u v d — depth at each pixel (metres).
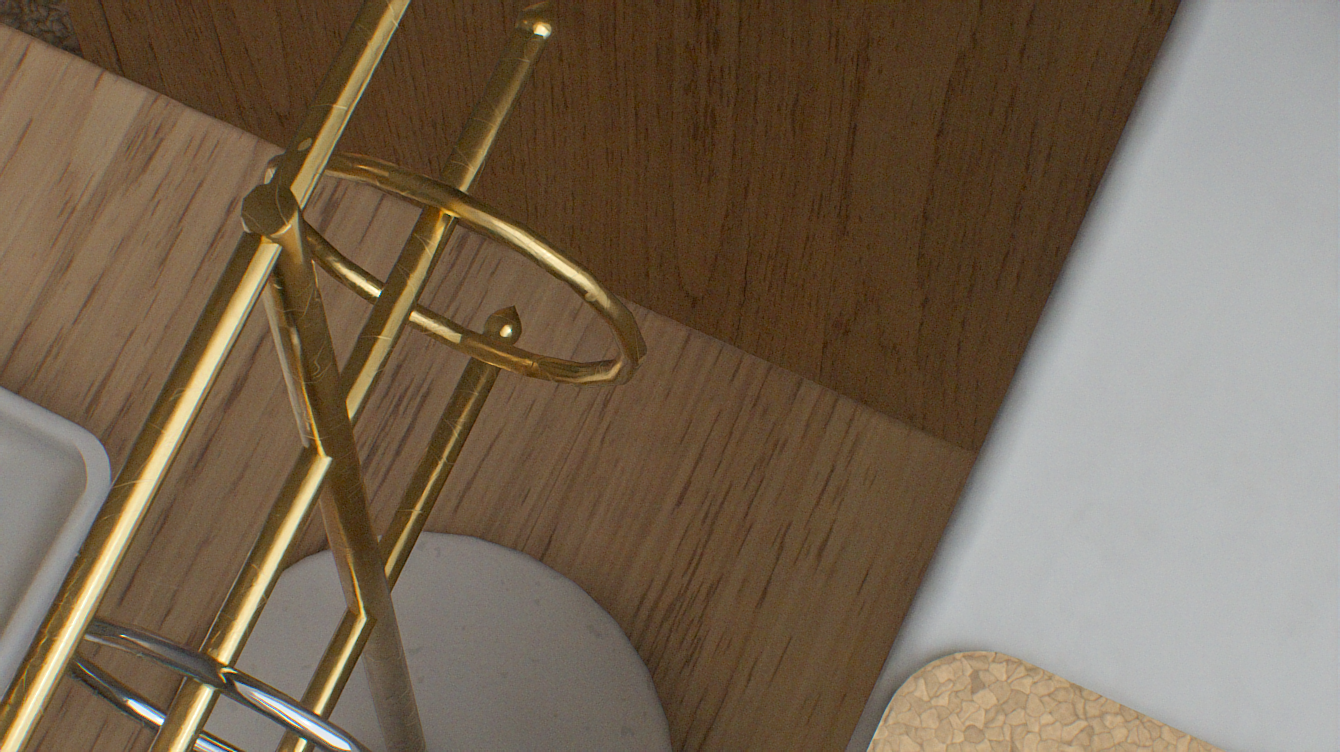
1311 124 0.636
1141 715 0.600
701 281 1.427
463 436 0.691
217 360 0.504
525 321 0.858
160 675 0.832
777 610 0.838
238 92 1.466
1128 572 0.611
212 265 0.862
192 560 0.840
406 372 0.854
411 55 1.351
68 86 0.875
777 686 0.833
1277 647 0.608
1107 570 0.612
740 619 0.837
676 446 0.850
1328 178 0.633
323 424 0.579
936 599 0.610
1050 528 0.614
